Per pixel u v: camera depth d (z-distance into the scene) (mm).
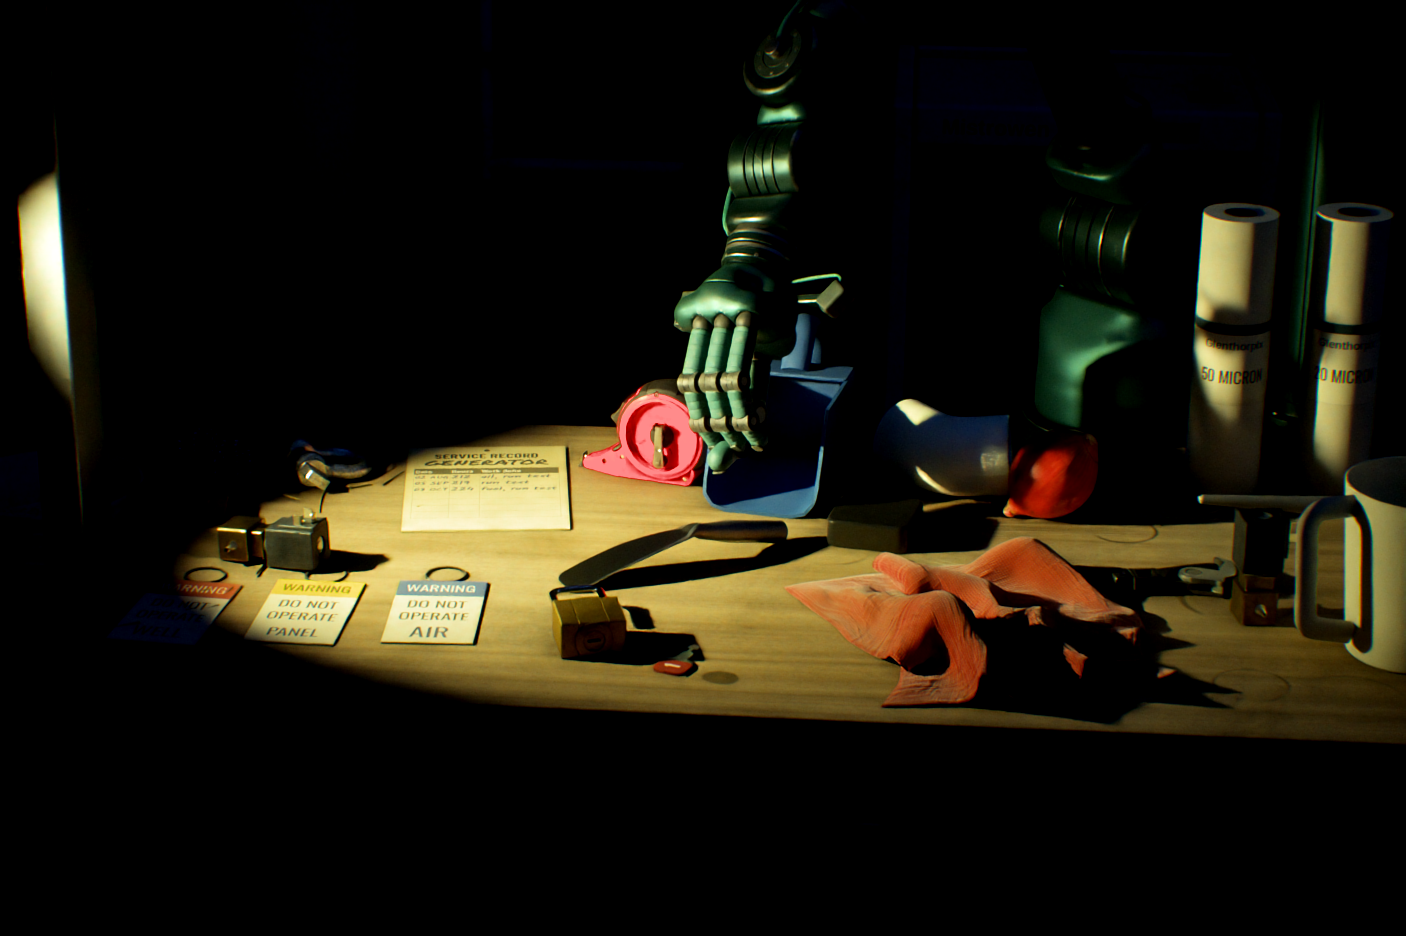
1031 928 2988
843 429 2491
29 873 3607
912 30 4339
